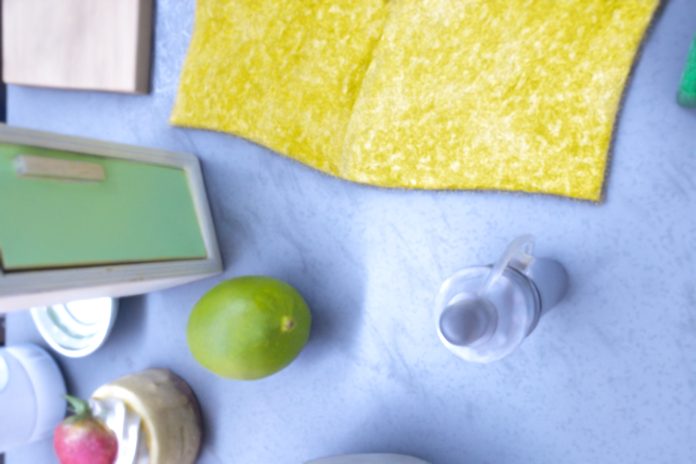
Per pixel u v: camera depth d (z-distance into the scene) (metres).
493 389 0.259
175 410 0.334
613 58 0.215
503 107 0.237
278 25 0.283
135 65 0.324
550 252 0.239
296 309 0.267
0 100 1.366
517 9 0.229
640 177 0.220
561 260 0.238
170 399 0.334
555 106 0.227
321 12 0.271
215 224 0.326
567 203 0.234
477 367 0.261
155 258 0.284
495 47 0.234
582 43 0.219
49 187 0.240
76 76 0.348
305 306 0.276
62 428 0.311
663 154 0.215
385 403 0.287
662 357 0.224
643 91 0.215
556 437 0.248
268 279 0.270
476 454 0.267
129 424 0.314
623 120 0.220
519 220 0.244
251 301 0.253
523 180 0.236
